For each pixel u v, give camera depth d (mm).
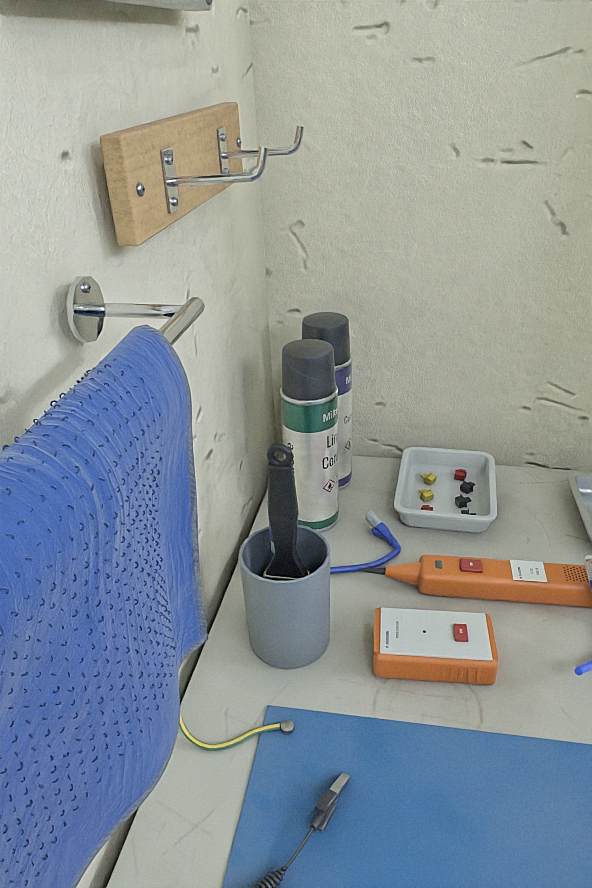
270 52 673
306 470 688
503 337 776
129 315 354
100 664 233
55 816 233
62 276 357
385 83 668
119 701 251
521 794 466
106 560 225
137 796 278
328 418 665
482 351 790
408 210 725
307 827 452
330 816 455
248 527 788
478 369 802
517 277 739
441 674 545
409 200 720
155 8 449
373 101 678
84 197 374
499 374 800
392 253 751
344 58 664
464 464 813
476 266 741
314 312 804
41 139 330
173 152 433
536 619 609
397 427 862
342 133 698
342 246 758
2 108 300
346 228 747
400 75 662
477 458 807
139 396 264
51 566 193
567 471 815
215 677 566
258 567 588
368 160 707
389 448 880
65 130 351
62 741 224
